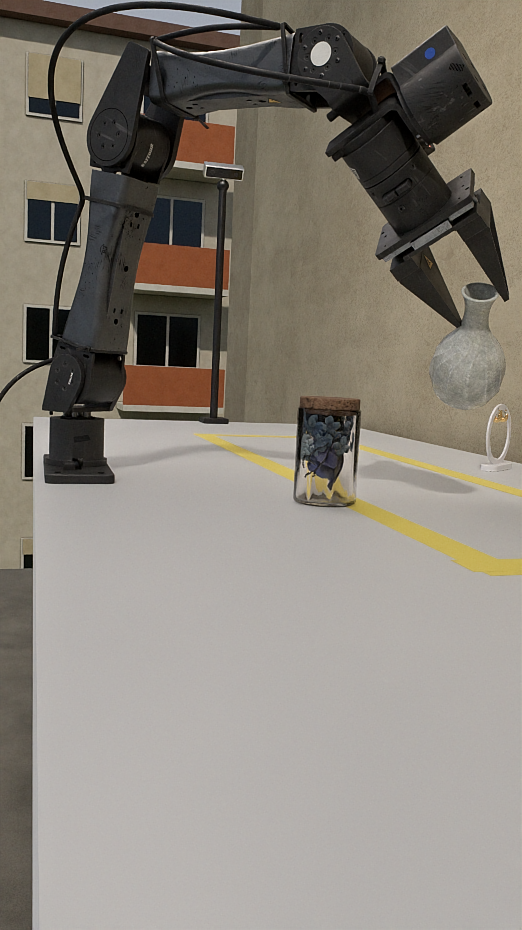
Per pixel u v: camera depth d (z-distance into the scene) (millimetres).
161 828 233
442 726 310
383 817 244
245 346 3029
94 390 904
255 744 288
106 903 200
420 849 229
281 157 2645
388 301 1890
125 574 508
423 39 1740
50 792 249
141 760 272
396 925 197
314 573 533
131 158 838
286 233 2591
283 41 728
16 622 2591
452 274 1618
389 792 259
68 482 861
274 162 2715
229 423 1878
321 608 455
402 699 334
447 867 221
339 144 712
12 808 1526
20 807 1531
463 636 418
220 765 271
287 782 262
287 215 2583
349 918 198
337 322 2182
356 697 333
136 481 903
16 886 1303
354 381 2072
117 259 872
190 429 1653
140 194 865
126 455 1146
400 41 1843
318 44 709
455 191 732
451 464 1230
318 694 335
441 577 538
